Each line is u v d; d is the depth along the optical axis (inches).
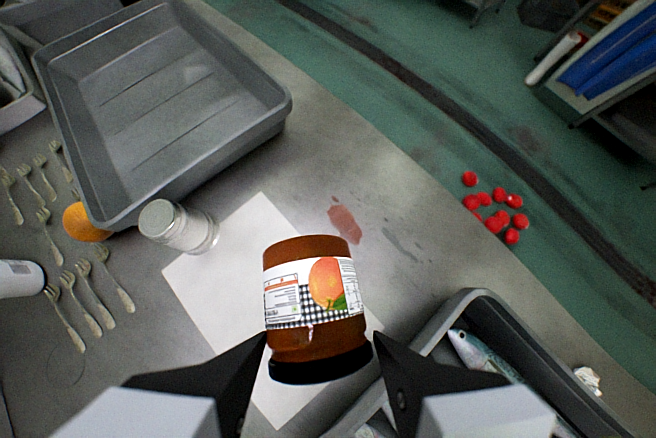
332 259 4.47
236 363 3.01
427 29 69.09
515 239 43.60
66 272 11.02
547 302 11.05
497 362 9.06
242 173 13.29
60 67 14.58
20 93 15.66
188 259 11.67
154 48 17.14
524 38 70.69
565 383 7.96
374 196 12.91
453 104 58.06
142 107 14.95
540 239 46.35
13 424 8.92
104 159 12.87
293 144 13.95
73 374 9.66
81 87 15.81
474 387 2.32
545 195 50.22
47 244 11.78
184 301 11.00
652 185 49.04
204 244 11.22
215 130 14.21
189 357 10.19
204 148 13.78
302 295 3.99
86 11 17.72
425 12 72.76
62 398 9.29
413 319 10.88
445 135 54.56
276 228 12.25
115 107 15.02
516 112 58.07
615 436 7.46
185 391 2.28
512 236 43.69
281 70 16.05
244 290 11.24
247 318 10.82
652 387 36.56
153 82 15.75
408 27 69.04
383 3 73.81
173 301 11.00
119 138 14.10
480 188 50.07
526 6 71.66
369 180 13.22
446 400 2.10
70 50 14.43
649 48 36.13
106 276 11.29
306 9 71.92
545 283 43.26
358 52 63.89
